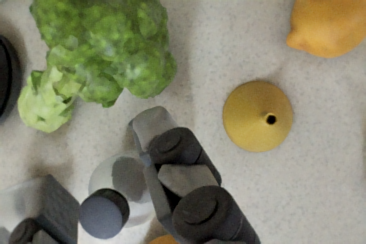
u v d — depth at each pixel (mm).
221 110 341
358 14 258
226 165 344
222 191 63
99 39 212
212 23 335
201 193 64
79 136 352
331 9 260
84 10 209
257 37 333
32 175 359
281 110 312
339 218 340
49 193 100
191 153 81
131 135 348
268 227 346
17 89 341
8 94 330
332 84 331
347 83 330
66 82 265
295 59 332
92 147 352
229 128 331
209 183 75
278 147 340
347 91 331
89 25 209
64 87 267
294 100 335
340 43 272
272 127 304
